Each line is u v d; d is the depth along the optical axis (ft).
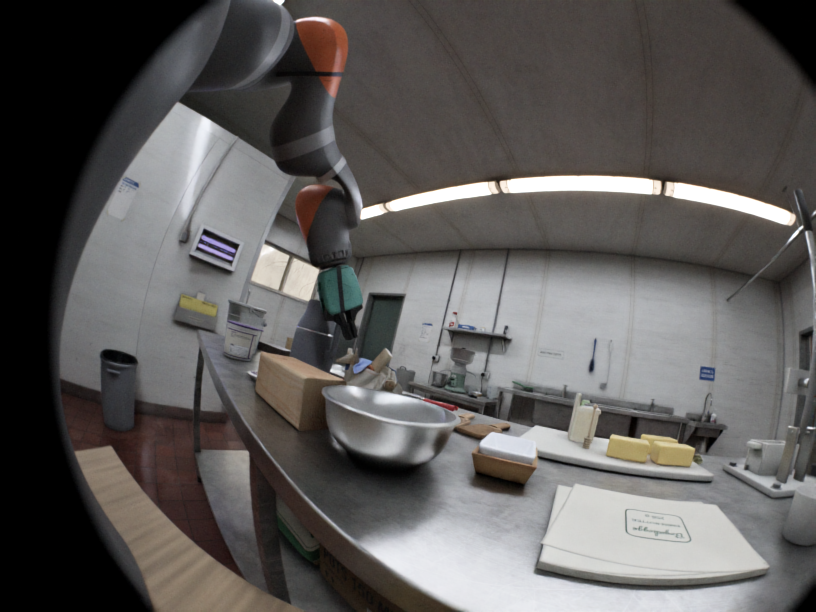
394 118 5.508
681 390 7.977
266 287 12.305
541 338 11.051
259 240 5.557
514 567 0.502
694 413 7.503
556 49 2.827
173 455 2.396
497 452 1.164
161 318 3.184
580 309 10.551
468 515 0.767
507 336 11.167
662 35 1.490
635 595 0.332
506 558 0.542
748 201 3.866
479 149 6.492
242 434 0.882
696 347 7.980
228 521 1.662
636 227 7.979
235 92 3.130
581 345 10.238
